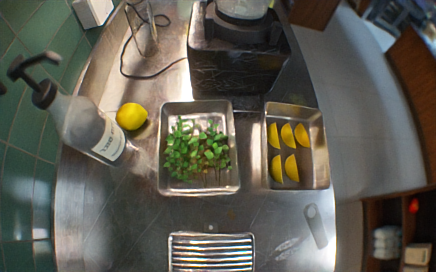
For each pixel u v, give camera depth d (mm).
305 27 1956
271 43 311
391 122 1595
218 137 371
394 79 1905
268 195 372
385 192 1302
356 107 1589
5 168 135
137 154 381
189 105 382
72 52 284
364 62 1890
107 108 412
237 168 331
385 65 1984
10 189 141
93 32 344
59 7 196
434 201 581
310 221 355
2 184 125
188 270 292
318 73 1680
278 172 366
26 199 174
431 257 442
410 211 725
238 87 414
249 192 372
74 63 300
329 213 364
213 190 363
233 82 396
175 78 451
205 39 308
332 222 357
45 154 235
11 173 147
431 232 533
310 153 405
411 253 593
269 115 426
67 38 254
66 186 279
